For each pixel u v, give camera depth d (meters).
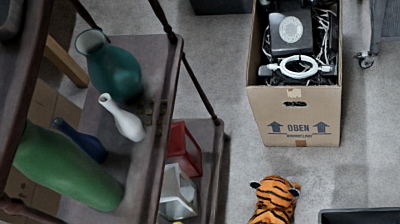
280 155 1.521
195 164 1.313
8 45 0.538
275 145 1.524
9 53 0.534
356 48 1.668
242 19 1.765
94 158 0.903
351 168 1.482
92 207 0.851
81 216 0.892
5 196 0.501
